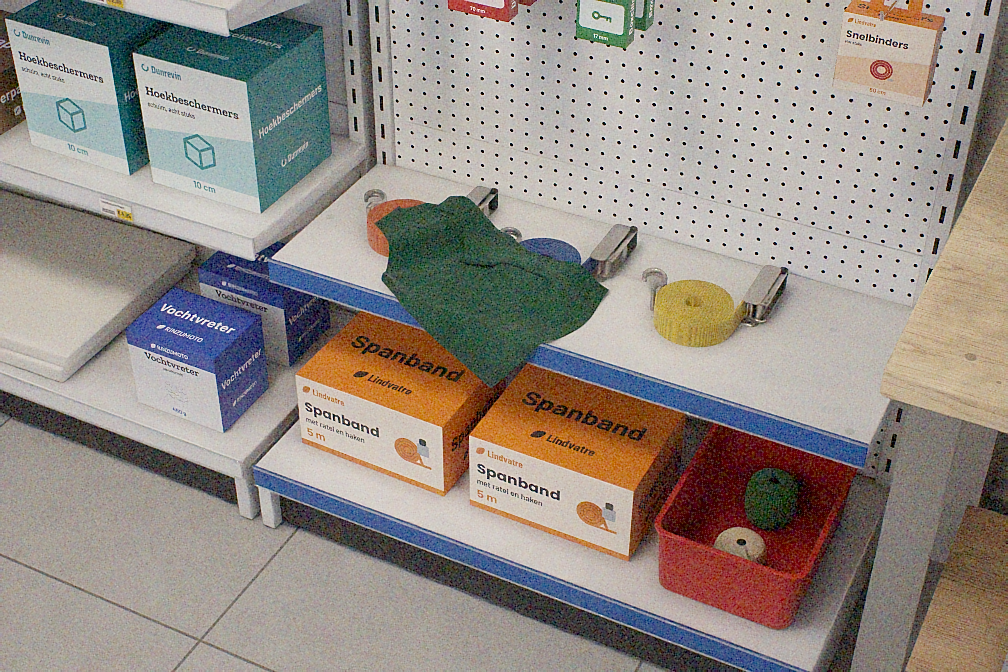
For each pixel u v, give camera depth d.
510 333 2.036
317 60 2.252
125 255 2.680
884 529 1.511
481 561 2.186
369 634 2.235
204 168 2.233
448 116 2.300
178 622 2.252
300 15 2.326
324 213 2.286
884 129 1.974
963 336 1.404
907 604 1.553
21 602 2.283
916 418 1.418
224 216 2.227
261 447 2.374
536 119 2.226
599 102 2.158
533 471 2.149
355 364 2.300
